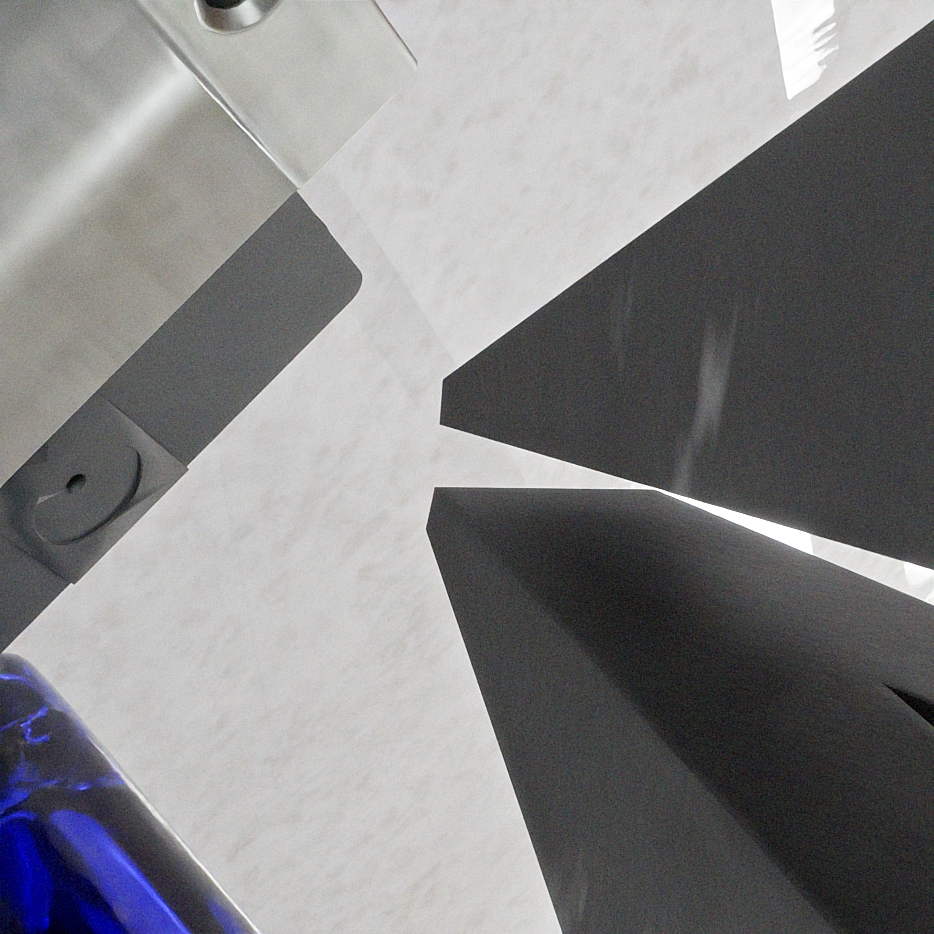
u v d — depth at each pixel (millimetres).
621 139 214
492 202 208
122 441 153
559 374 75
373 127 192
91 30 130
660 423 68
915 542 54
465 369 83
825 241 59
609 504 89
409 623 243
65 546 156
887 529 55
